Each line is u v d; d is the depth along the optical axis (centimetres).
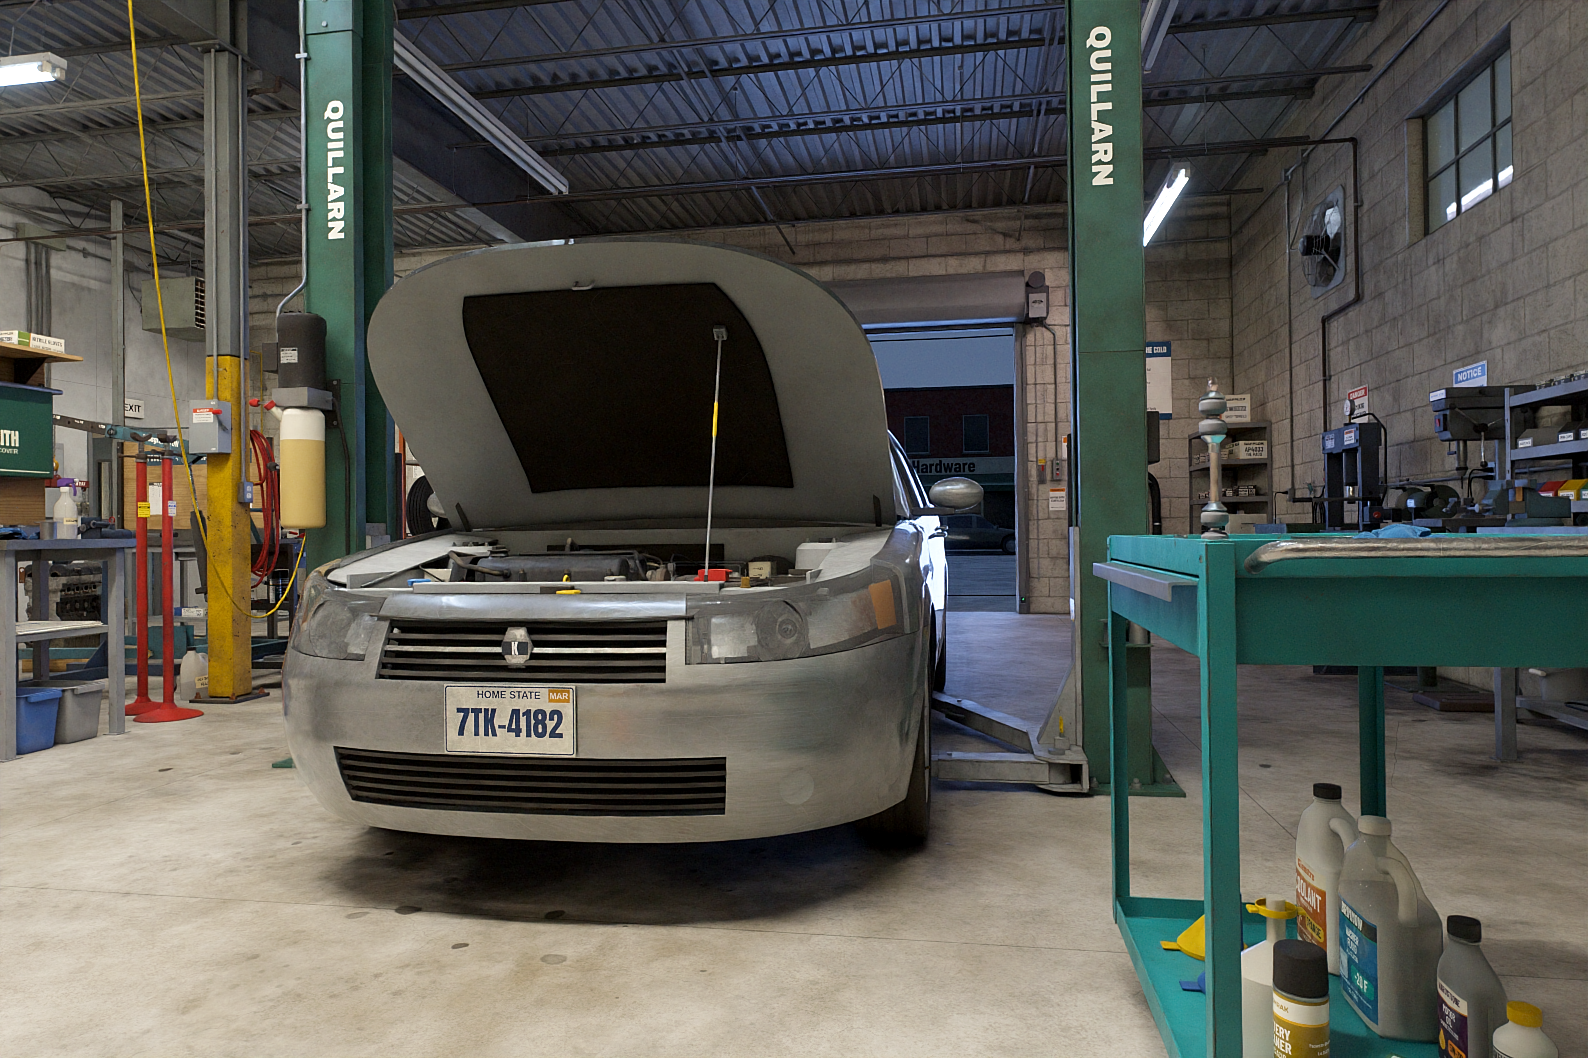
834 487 311.3
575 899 242.4
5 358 454.8
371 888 251.7
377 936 221.4
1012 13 576.8
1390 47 630.6
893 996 189.9
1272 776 352.8
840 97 777.0
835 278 1077.3
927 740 309.5
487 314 274.0
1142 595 157.6
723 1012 184.4
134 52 292.6
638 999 190.0
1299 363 808.5
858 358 269.9
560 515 337.5
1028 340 1041.2
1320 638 116.7
